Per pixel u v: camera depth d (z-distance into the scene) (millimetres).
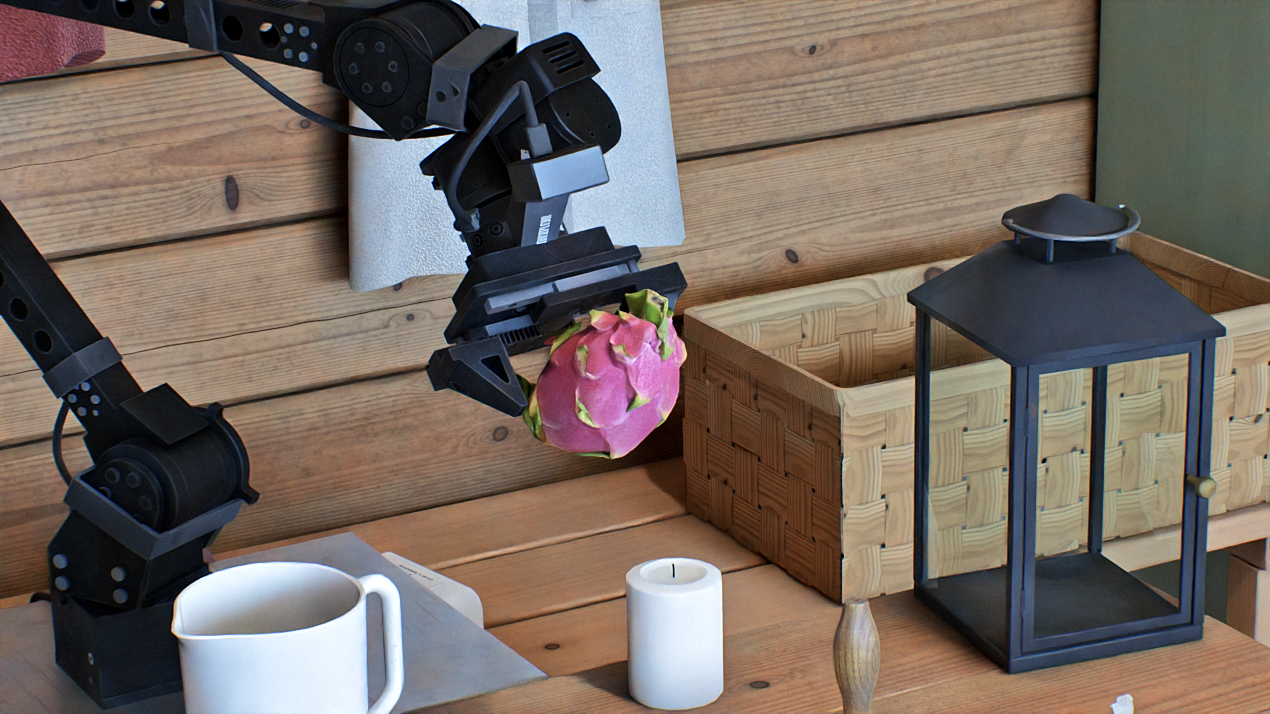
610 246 1688
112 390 1907
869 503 2469
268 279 2611
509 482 2789
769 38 2795
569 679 1875
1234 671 1866
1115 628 1886
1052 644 1872
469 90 1682
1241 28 2770
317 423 2674
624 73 2594
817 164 2861
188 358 2594
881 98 2876
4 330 2505
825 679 1867
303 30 1735
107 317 2547
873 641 1596
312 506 2694
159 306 2568
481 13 2508
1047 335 1808
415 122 1696
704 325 2607
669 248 2805
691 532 2654
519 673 1963
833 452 2453
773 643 1921
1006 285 1850
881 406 2445
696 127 2783
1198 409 1859
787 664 1890
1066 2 2953
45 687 1957
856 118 2868
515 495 2751
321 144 2600
